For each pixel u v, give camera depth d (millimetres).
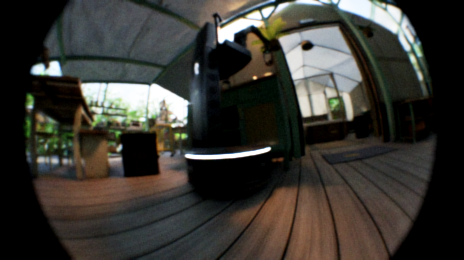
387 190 135
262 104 1037
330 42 1841
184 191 644
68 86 229
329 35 1638
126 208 331
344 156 816
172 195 572
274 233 252
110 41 1198
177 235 254
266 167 617
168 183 775
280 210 374
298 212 328
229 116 1737
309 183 551
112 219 214
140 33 1512
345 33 954
